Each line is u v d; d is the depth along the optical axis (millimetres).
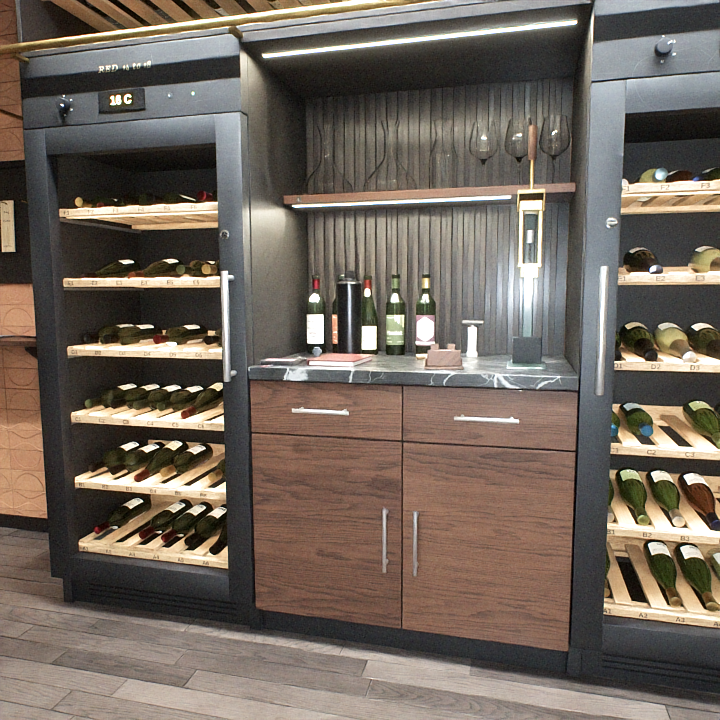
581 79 1857
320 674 1844
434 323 2218
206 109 1871
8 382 2908
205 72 1859
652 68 1555
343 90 2254
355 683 1801
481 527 1804
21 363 2877
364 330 2260
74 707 1701
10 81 2724
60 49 1975
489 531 1799
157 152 2196
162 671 1861
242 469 1971
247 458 1962
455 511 1818
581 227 1743
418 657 1928
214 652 1958
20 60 1991
